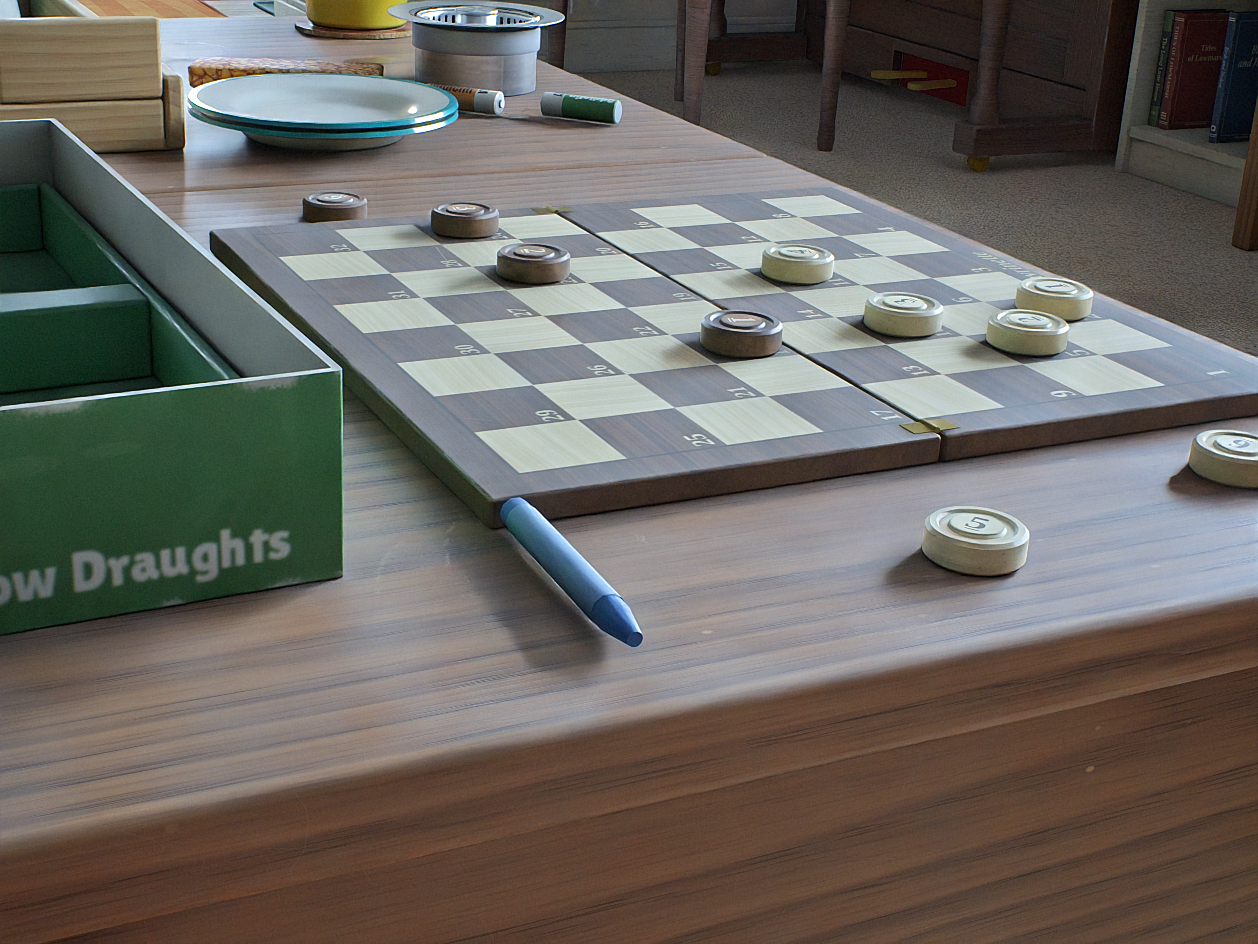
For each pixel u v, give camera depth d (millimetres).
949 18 3583
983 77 3120
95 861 383
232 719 425
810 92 3842
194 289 587
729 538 536
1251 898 613
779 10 4098
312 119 1020
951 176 3142
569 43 3883
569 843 473
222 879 399
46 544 454
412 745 418
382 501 549
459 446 567
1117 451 619
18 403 592
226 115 966
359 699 437
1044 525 556
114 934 422
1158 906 592
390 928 457
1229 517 569
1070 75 3288
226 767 406
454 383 621
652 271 764
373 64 1173
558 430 584
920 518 557
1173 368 675
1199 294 2514
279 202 884
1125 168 3233
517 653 463
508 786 425
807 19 4029
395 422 598
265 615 476
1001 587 513
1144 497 582
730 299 731
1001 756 534
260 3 4627
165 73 968
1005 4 3067
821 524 549
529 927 477
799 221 857
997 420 613
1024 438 613
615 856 481
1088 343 699
